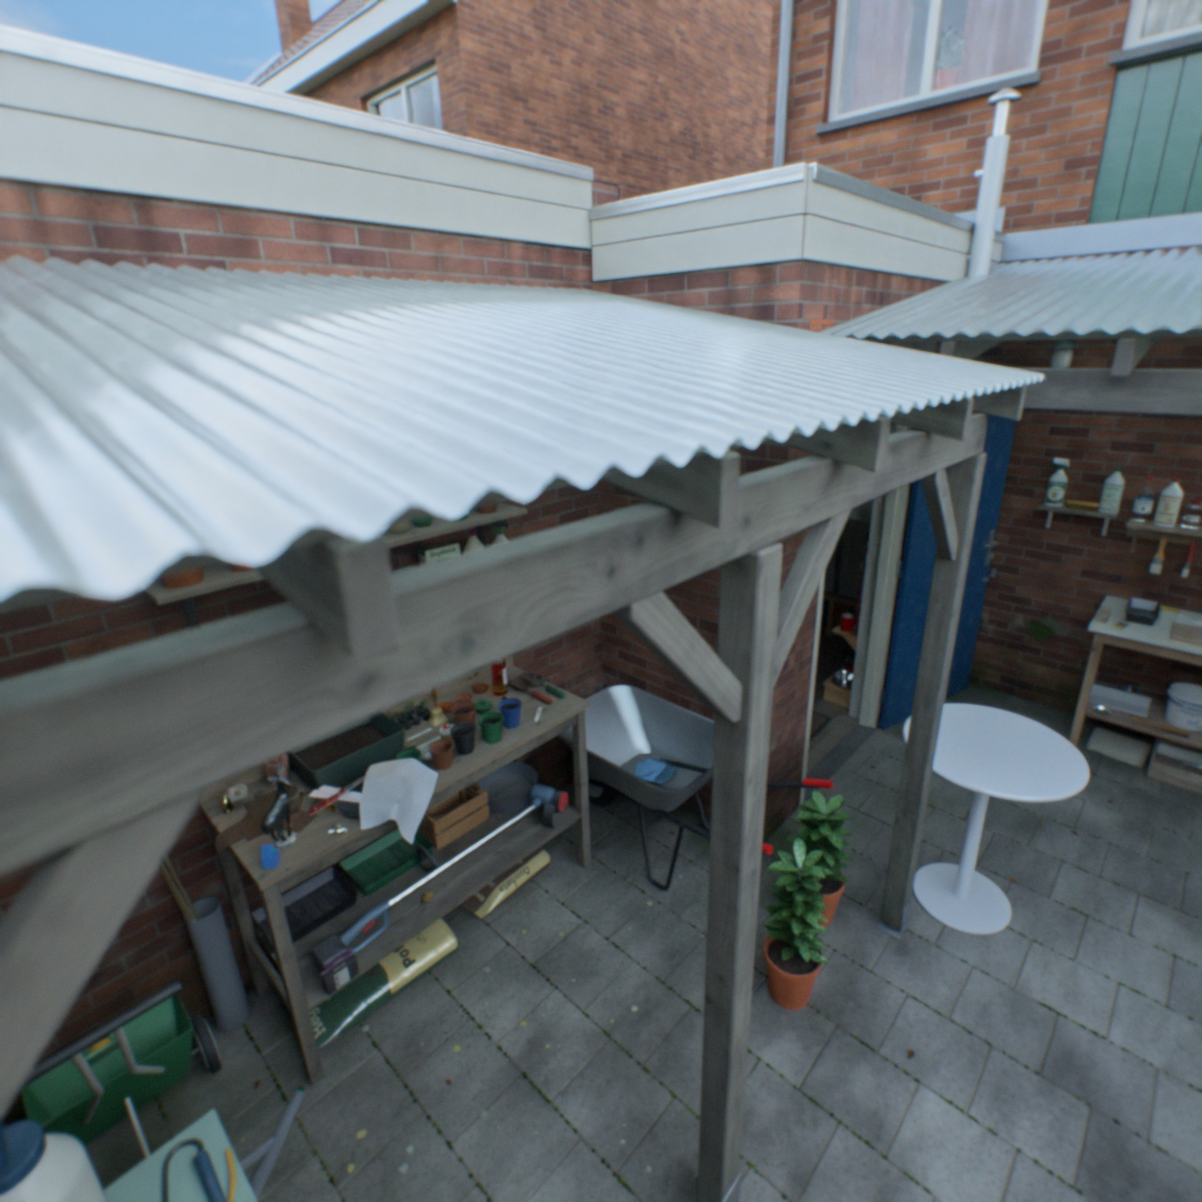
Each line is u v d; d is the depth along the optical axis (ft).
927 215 10.091
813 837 8.742
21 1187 3.585
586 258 10.036
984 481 13.395
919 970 8.654
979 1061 7.554
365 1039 7.933
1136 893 9.778
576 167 9.420
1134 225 11.746
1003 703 14.893
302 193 6.945
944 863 10.330
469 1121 7.071
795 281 8.026
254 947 8.047
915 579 12.963
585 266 10.056
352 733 8.471
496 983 8.596
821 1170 6.594
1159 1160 6.618
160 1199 4.456
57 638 6.276
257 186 6.633
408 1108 7.205
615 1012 8.192
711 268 8.750
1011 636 14.918
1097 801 11.715
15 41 5.191
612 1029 7.990
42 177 5.492
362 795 7.315
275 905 6.633
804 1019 8.060
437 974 8.734
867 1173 6.563
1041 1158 6.653
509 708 8.964
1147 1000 8.206
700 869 10.386
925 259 10.494
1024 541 14.246
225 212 6.531
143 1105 7.283
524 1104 7.219
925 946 8.993
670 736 11.212
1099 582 13.507
